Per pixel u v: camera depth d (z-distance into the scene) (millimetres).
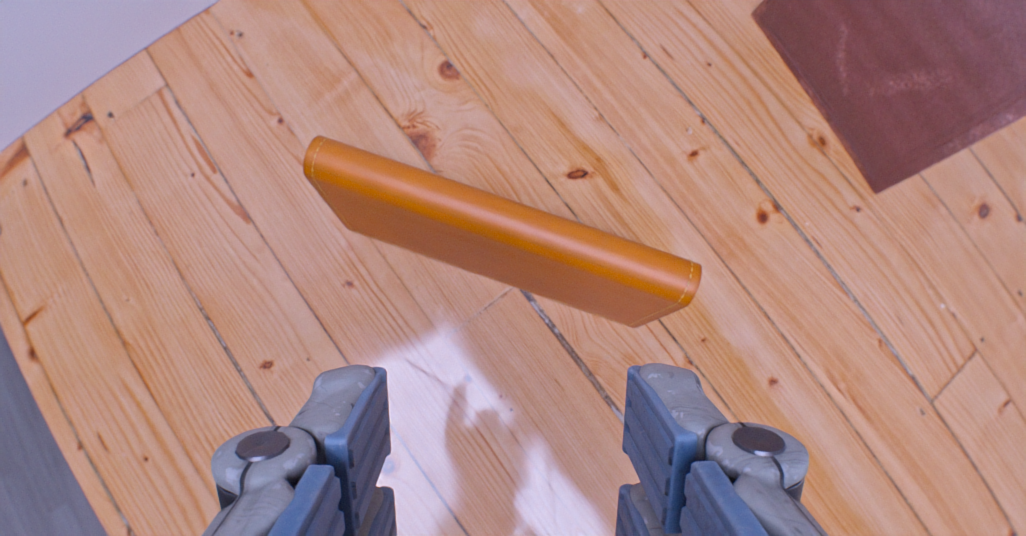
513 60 368
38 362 314
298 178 345
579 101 363
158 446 308
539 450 316
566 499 311
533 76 366
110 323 321
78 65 334
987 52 239
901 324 340
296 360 322
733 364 331
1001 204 361
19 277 325
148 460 306
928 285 346
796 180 358
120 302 324
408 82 362
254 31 366
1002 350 339
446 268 336
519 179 350
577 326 332
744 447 77
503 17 375
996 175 366
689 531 75
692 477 76
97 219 335
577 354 328
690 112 365
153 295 326
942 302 344
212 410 314
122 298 325
